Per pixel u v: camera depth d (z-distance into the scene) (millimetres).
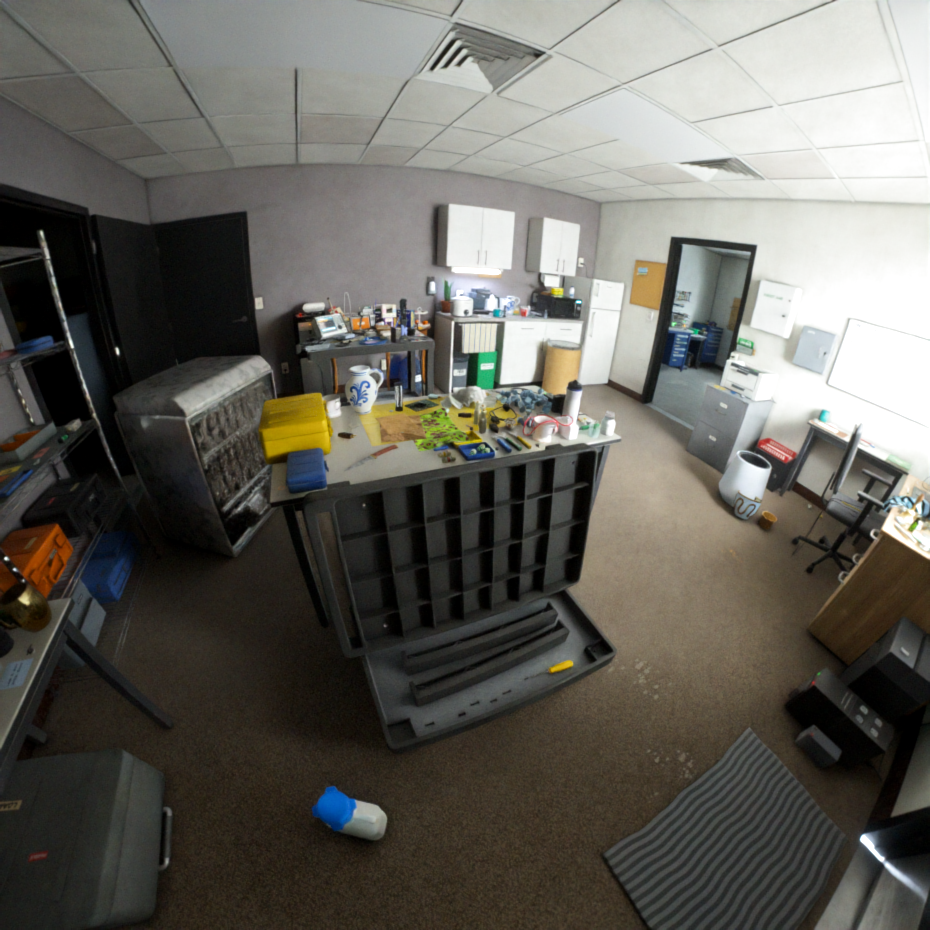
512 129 2048
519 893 672
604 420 1603
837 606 1227
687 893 609
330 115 1756
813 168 1425
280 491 1146
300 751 1027
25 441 960
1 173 817
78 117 1061
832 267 1917
